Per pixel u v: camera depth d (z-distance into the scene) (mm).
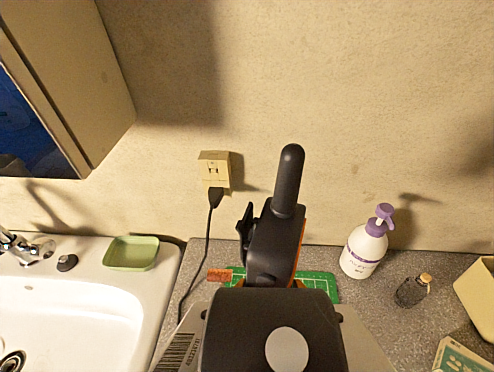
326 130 384
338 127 379
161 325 511
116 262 595
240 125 392
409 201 474
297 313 67
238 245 603
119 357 572
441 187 443
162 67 339
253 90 351
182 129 407
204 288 529
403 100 341
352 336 85
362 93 339
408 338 450
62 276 580
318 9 278
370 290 514
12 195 577
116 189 528
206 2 283
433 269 542
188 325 94
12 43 205
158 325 500
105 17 302
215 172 432
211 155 421
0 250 575
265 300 73
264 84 343
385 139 386
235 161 444
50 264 603
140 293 546
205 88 355
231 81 344
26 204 598
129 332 606
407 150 396
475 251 566
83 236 660
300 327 64
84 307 640
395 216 508
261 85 345
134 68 343
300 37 299
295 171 136
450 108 343
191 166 462
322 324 64
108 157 465
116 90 335
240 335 63
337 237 576
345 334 87
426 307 487
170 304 507
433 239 549
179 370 70
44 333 620
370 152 405
